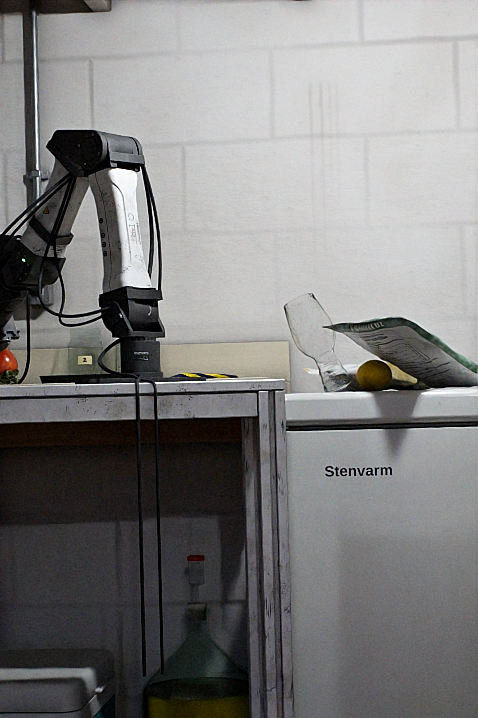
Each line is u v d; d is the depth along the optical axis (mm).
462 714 2288
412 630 2301
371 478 2316
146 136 3025
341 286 2970
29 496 3025
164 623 2985
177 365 2988
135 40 3034
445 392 2307
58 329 3031
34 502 3023
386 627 2306
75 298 3029
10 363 2510
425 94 2965
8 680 2496
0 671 2585
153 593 2990
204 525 2983
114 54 3038
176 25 3026
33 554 3020
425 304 2950
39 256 2257
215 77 3013
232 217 2999
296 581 2324
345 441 2323
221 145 3007
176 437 2948
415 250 2956
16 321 3041
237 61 3009
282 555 1983
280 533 1984
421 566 2303
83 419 1969
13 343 3040
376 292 2962
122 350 2124
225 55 3012
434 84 2964
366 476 2317
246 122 3003
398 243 2961
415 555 2305
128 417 1975
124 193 2156
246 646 2966
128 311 2112
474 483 2299
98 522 3007
